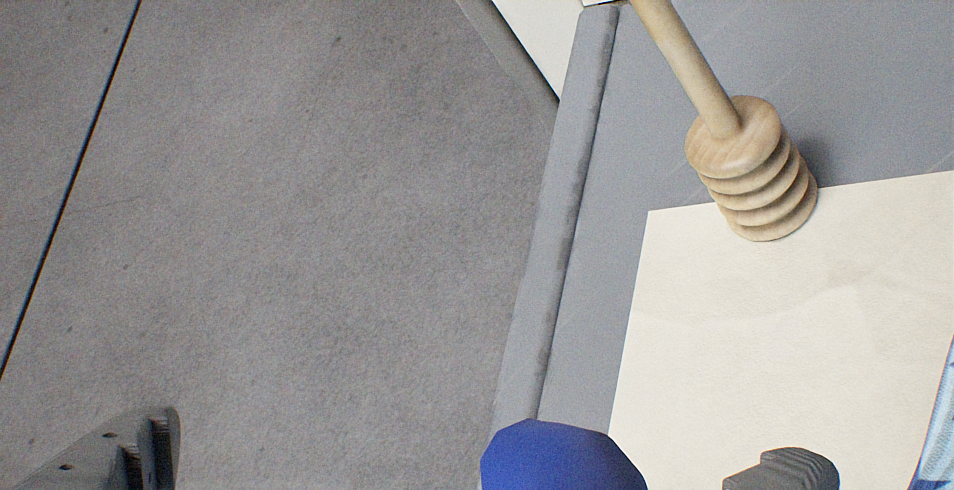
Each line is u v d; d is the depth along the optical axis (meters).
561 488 0.065
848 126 0.406
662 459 0.377
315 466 1.352
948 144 0.391
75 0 1.860
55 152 1.726
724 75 0.432
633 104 0.441
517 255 1.380
